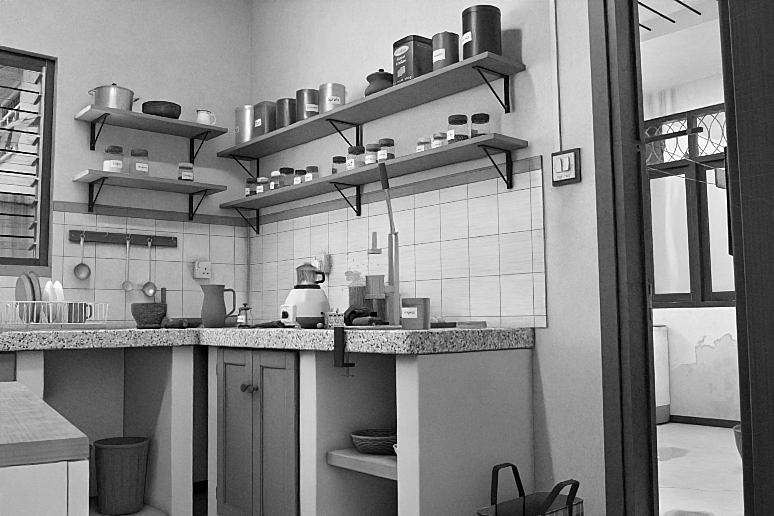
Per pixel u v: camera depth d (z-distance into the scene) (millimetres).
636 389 2249
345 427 2614
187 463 3103
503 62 2506
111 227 3507
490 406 2354
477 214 2734
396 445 2422
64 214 3364
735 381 5598
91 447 2975
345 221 3351
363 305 2972
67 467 688
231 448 2951
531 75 2581
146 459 3129
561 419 2416
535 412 2499
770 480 493
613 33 2334
